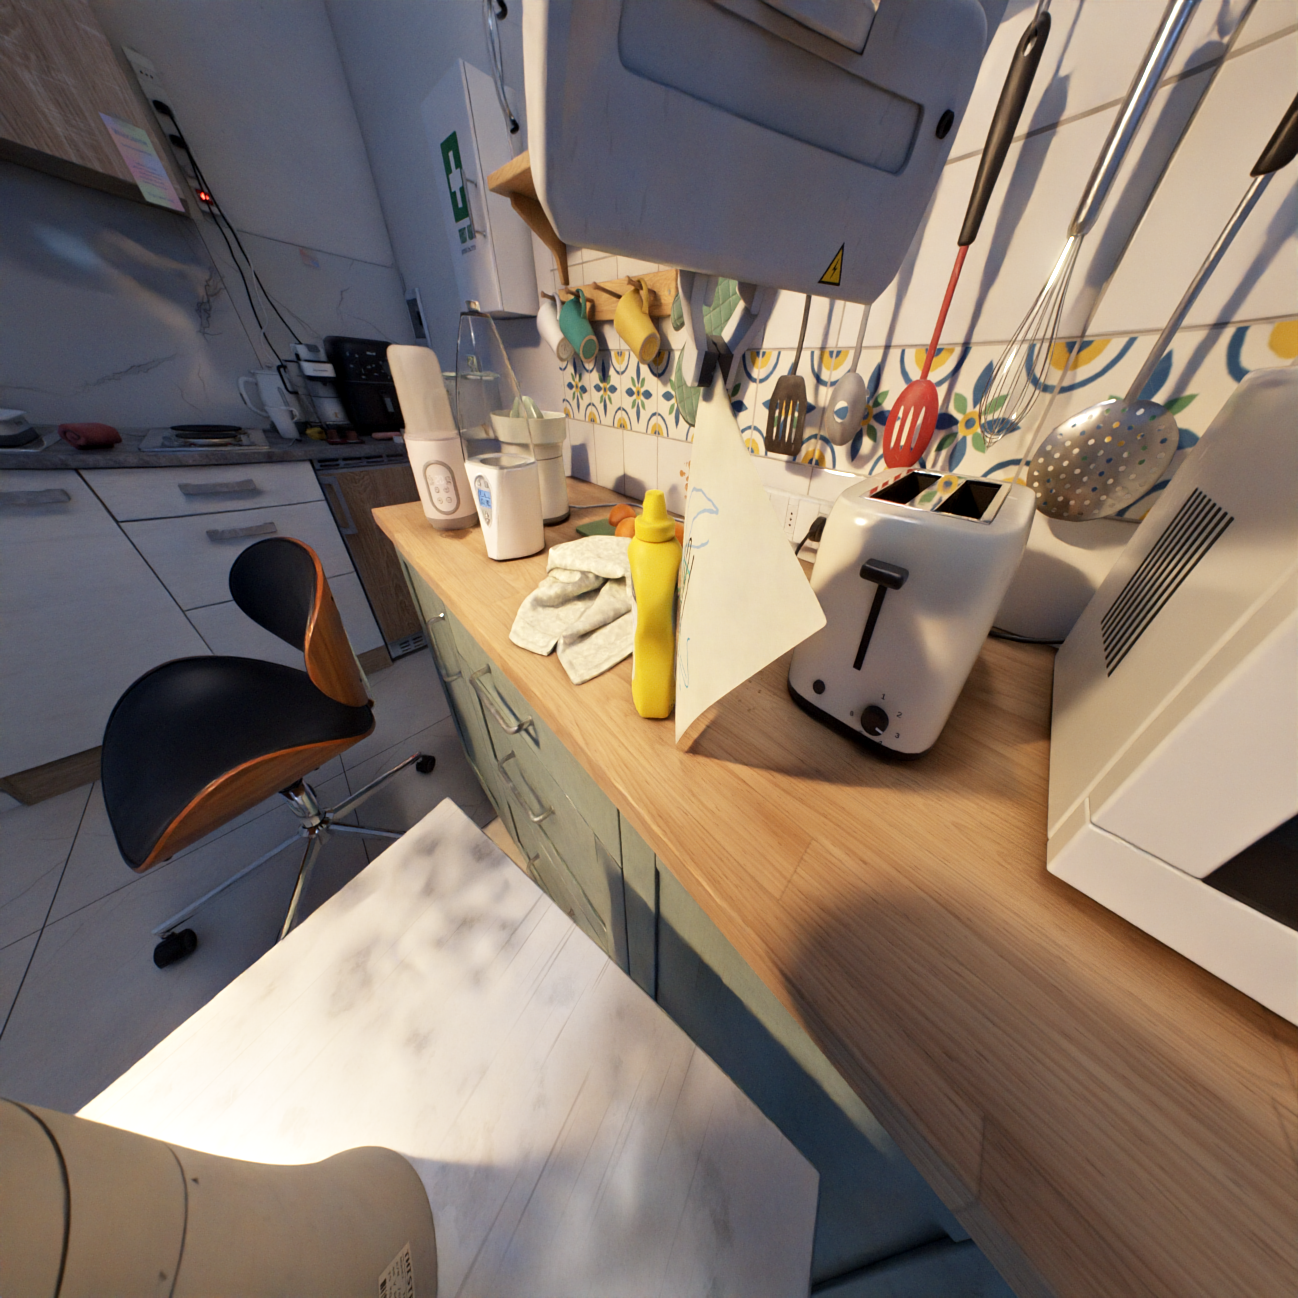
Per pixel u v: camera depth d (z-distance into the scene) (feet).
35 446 3.744
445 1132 0.696
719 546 0.781
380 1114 0.712
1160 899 0.790
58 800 4.314
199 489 4.196
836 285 0.647
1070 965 0.815
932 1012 0.740
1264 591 0.666
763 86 0.463
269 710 3.171
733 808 1.062
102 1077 2.764
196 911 3.206
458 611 1.914
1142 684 0.869
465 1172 0.664
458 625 2.328
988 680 1.565
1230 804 0.689
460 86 2.950
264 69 4.830
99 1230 0.298
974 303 1.614
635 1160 0.677
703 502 0.810
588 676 1.464
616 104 0.427
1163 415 1.273
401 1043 0.781
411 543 2.502
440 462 2.493
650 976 1.693
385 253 5.927
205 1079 0.751
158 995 3.065
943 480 1.337
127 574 4.123
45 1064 2.830
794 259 0.596
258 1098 0.730
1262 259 1.218
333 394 5.468
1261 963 0.732
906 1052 0.695
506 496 2.143
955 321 1.668
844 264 0.628
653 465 3.257
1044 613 1.755
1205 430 1.346
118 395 4.752
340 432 5.402
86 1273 0.287
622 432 3.411
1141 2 1.238
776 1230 0.632
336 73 5.181
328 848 3.921
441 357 5.932
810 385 2.152
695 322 0.634
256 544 3.160
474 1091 0.733
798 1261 0.614
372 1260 0.520
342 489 5.074
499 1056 0.769
